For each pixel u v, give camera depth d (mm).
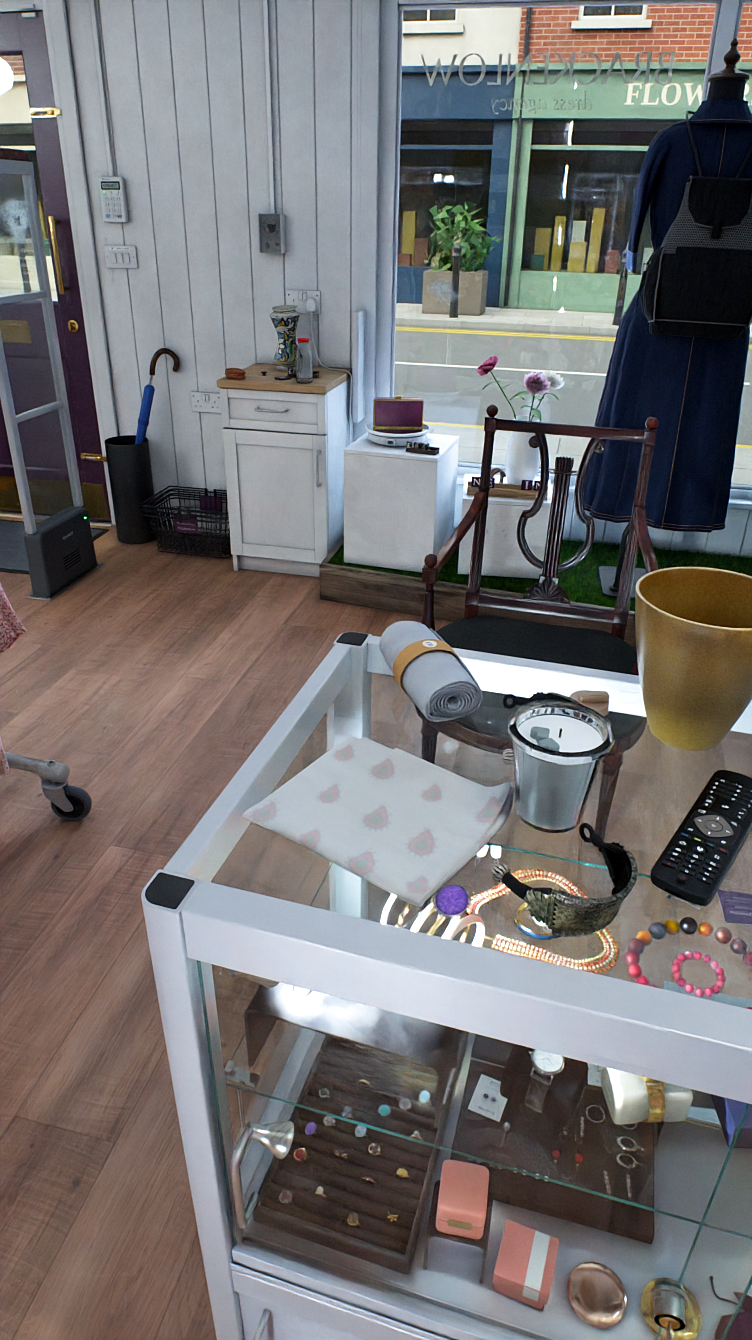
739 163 2401
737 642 749
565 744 710
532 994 581
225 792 776
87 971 1701
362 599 3281
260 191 3236
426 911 834
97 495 4037
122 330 3625
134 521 3803
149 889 664
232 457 3333
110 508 4050
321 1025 776
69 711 2577
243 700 2653
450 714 884
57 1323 1155
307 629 3108
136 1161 1361
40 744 2416
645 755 2420
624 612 2178
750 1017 566
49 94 3244
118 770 2312
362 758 825
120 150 3282
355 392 3410
